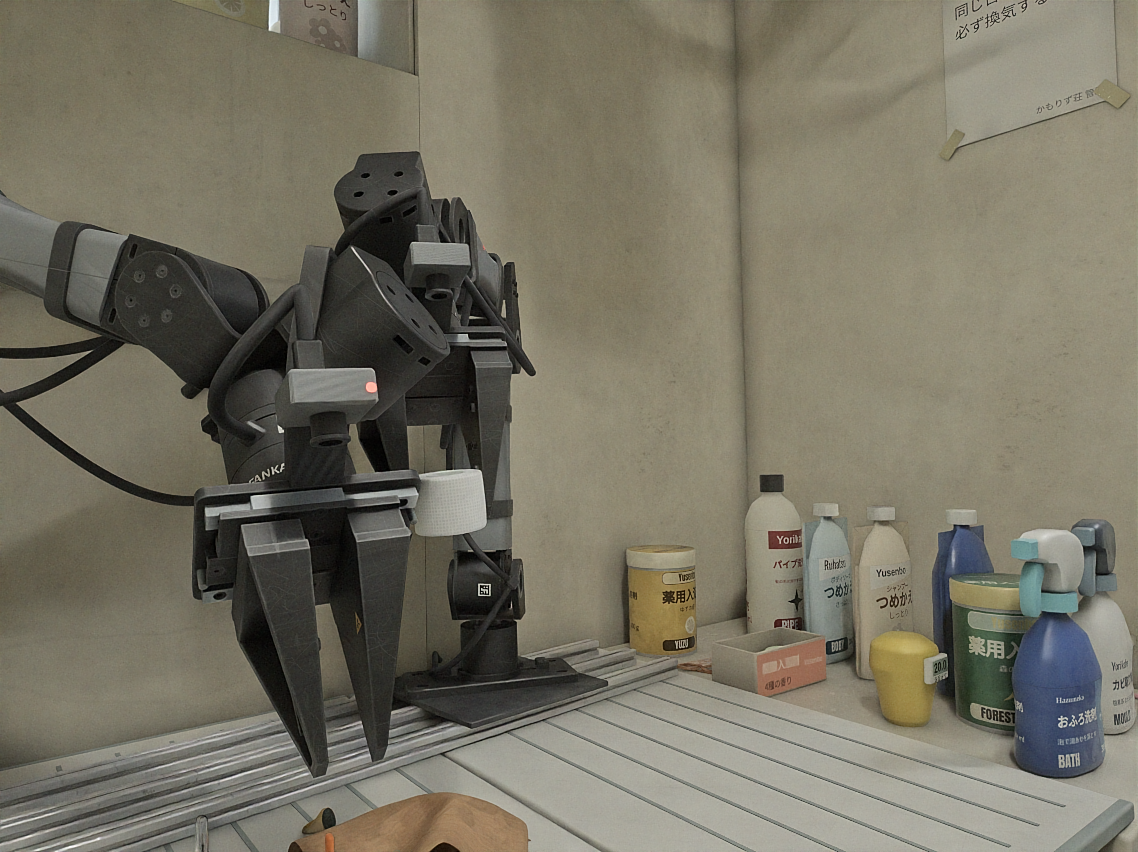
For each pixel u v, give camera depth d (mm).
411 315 409
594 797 643
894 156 1197
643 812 614
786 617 1147
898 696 824
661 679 962
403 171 527
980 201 1096
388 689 342
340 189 517
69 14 798
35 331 770
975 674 819
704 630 1284
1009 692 796
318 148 952
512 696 828
